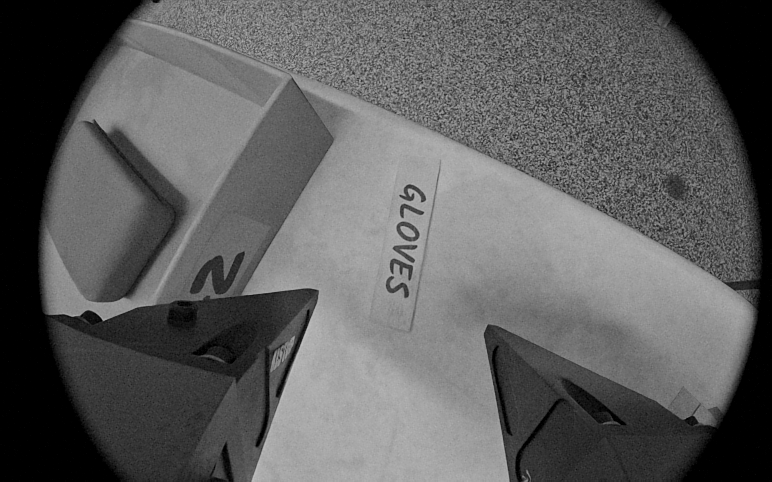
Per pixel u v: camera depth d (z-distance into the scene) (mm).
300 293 102
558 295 165
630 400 70
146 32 160
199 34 1131
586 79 924
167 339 53
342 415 171
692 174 851
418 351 171
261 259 188
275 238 188
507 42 969
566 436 61
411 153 184
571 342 162
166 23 1172
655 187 862
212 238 139
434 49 995
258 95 175
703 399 148
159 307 65
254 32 1094
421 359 170
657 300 159
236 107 198
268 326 70
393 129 187
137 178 178
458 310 171
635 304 160
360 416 170
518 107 939
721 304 153
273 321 74
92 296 164
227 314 71
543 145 916
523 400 80
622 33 928
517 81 949
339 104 194
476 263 173
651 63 905
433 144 183
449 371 168
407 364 171
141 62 217
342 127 192
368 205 184
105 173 167
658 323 157
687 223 838
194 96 204
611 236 166
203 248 137
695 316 155
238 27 1108
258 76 143
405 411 168
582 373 83
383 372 172
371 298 177
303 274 183
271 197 164
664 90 890
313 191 189
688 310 156
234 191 137
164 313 63
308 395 175
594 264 165
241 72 150
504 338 102
